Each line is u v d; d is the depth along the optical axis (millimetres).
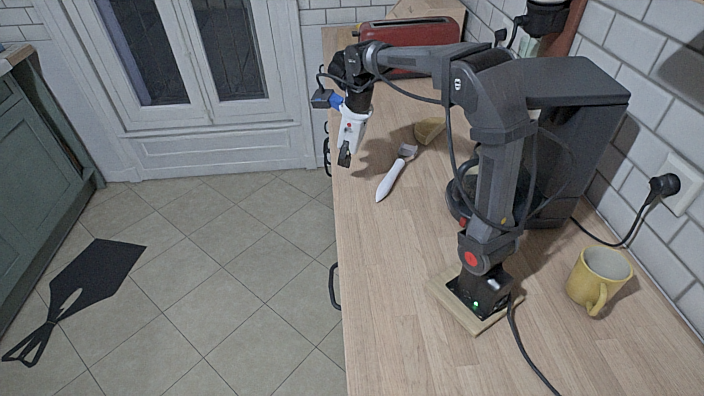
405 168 1020
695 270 648
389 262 786
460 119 1200
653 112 708
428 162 1037
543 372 613
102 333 1659
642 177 745
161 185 2409
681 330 660
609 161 830
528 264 773
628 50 754
